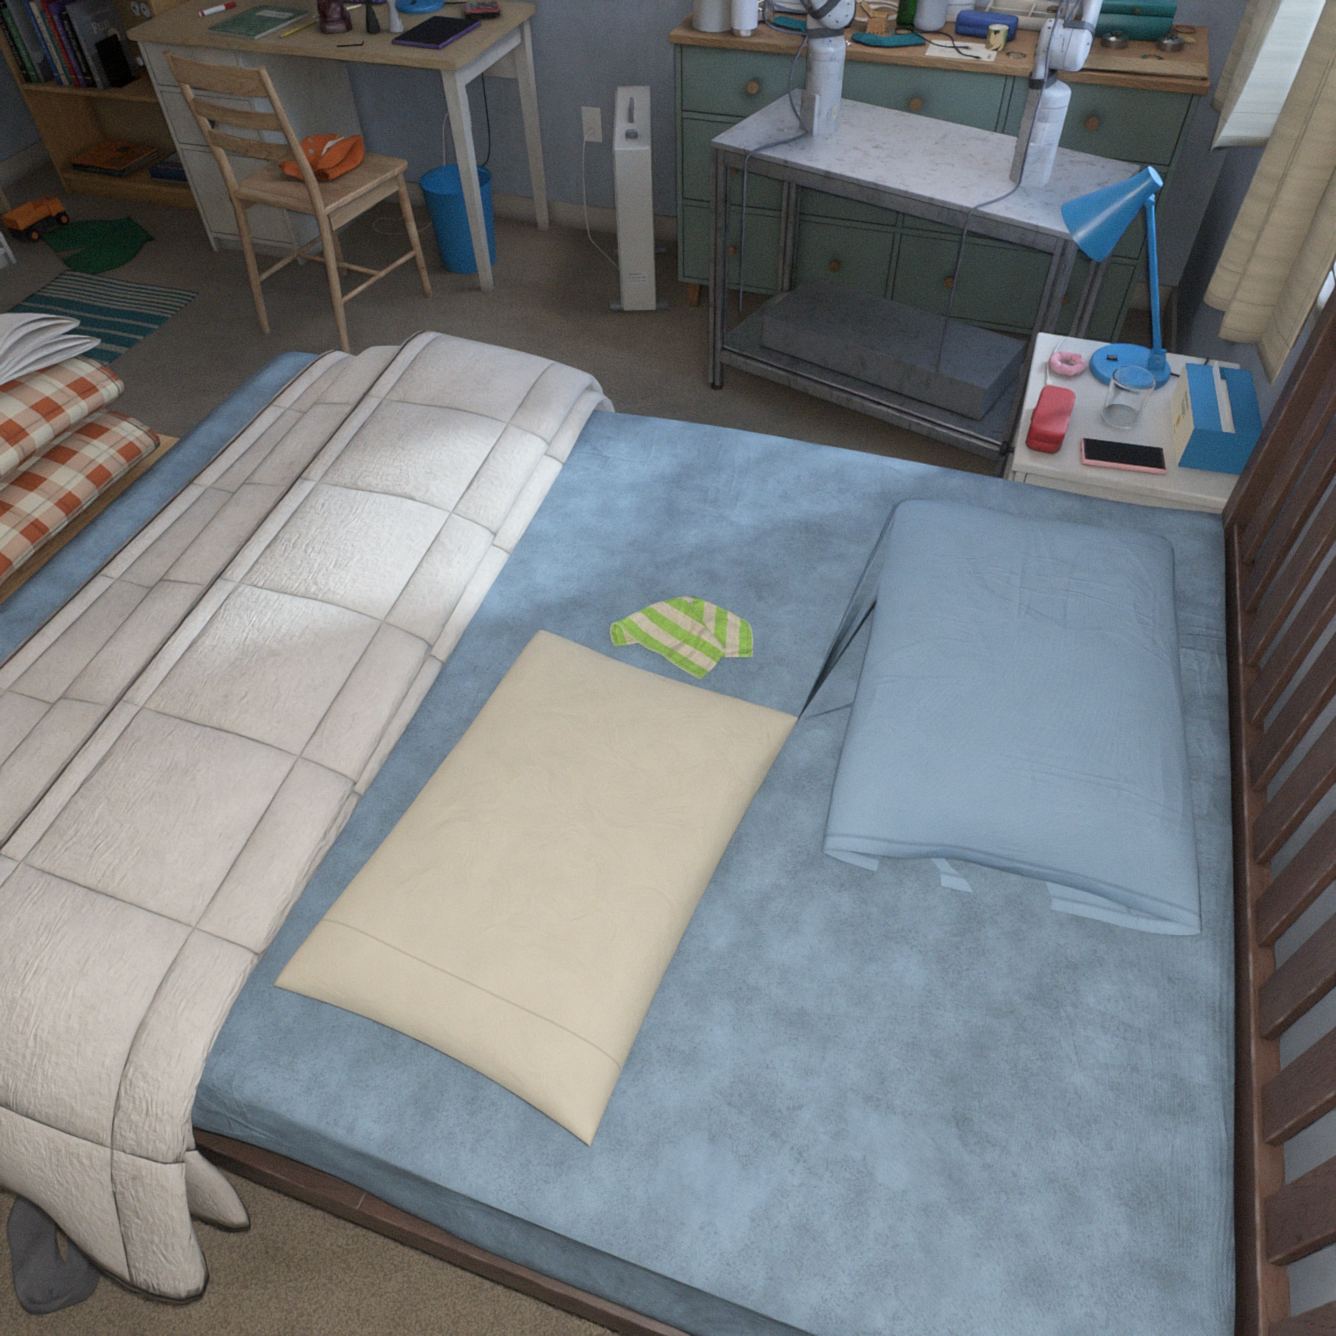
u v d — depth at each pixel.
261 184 3.085
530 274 3.607
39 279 3.678
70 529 2.015
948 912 1.282
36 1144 1.147
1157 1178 1.059
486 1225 1.195
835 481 1.861
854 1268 1.013
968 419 2.716
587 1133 1.068
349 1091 1.144
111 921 1.192
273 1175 1.317
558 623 1.637
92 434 1.989
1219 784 1.391
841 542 1.753
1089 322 2.705
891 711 1.384
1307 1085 0.992
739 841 1.360
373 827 1.386
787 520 1.792
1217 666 1.534
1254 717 1.411
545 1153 1.098
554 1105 1.077
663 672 1.561
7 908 1.205
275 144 2.823
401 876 1.223
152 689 1.434
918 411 2.745
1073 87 2.573
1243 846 1.304
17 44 3.743
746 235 3.157
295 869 1.274
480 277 3.494
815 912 1.286
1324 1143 1.050
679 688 1.427
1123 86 2.520
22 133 4.259
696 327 3.342
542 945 1.156
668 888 1.214
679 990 1.222
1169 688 1.416
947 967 1.233
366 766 1.391
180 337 3.378
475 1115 1.127
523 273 3.613
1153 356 2.004
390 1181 1.192
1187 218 3.130
